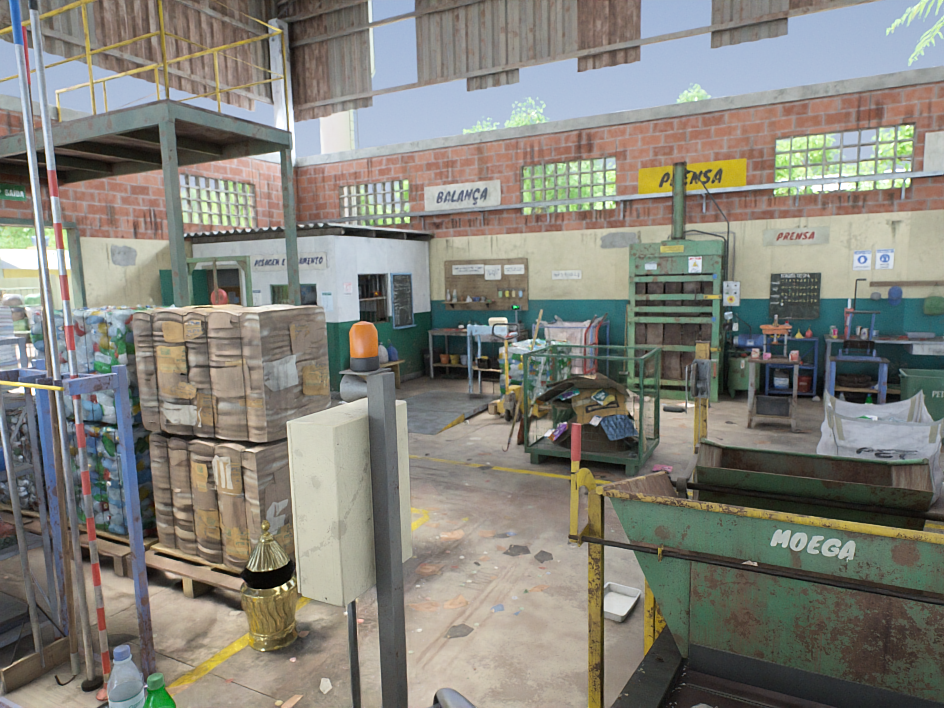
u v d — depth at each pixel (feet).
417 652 9.777
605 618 10.601
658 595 5.648
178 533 12.462
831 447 15.840
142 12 31.929
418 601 11.308
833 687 5.003
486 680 9.061
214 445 11.694
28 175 26.294
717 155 29.103
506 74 34.314
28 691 8.920
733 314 27.028
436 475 18.406
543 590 11.587
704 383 9.967
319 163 39.651
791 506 8.254
